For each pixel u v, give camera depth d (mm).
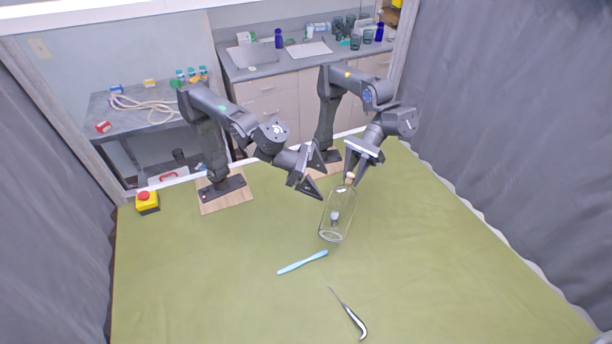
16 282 549
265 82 1940
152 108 1656
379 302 828
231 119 682
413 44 1105
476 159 969
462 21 889
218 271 903
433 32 996
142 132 1549
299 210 1065
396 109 688
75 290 717
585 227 743
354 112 2450
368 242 965
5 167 612
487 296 834
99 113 1630
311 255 936
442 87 1037
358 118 2518
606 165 650
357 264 911
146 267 917
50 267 653
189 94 771
